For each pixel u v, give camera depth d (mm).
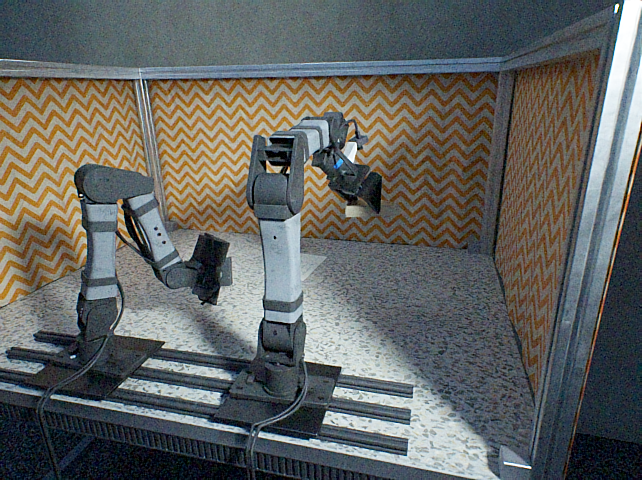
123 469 1648
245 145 1654
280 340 762
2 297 1208
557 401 596
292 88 1537
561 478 626
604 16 474
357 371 908
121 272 1419
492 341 1007
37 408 787
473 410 795
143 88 1637
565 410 588
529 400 819
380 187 1018
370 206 1032
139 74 1616
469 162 1472
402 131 1494
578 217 507
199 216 1811
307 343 1009
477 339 1015
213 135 1671
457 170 1490
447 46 1427
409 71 1381
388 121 1492
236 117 1626
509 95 1334
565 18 1319
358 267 1427
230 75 1531
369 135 1525
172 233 1793
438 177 1513
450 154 1480
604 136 468
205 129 1669
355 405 783
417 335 1035
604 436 1744
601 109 461
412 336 1031
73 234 1429
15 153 1218
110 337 902
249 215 1751
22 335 1065
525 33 1359
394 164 1538
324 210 1661
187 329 1077
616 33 437
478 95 1397
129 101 1638
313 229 1698
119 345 968
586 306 534
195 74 1562
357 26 1480
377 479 674
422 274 1367
